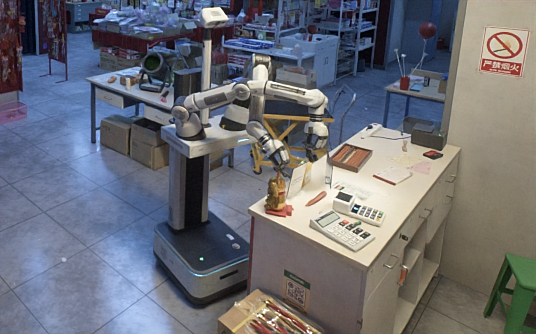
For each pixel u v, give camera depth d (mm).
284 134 4076
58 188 3911
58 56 7462
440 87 4168
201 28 8595
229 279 2612
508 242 2573
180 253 2668
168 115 3904
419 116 5746
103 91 4586
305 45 6512
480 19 2545
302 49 6554
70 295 2669
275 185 1906
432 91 4199
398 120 5600
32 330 2417
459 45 2633
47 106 6079
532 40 2388
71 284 2759
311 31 7112
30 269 2891
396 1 8243
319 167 2404
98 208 3600
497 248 2615
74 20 11852
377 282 1770
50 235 3247
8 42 5498
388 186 2205
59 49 7411
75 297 2653
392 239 1824
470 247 2717
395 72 7988
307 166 2190
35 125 5386
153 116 4054
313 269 1811
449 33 10030
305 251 1829
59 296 2661
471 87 2616
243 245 2745
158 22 7942
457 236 2762
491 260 2645
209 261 2599
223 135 2558
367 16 8238
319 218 1868
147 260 2981
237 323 1813
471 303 2619
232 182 4028
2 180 4048
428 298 2656
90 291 2702
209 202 3695
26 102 6245
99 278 2812
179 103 2453
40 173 4183
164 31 7451
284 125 4867
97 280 2794
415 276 2460
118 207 3616
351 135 5116
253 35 7066
